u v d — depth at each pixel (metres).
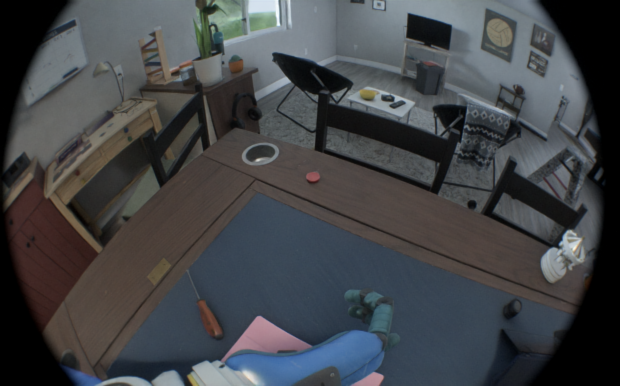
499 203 1.358
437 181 0.581
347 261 0.388
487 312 0.268
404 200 0.479
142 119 1.051
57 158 0.724
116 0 0.705
